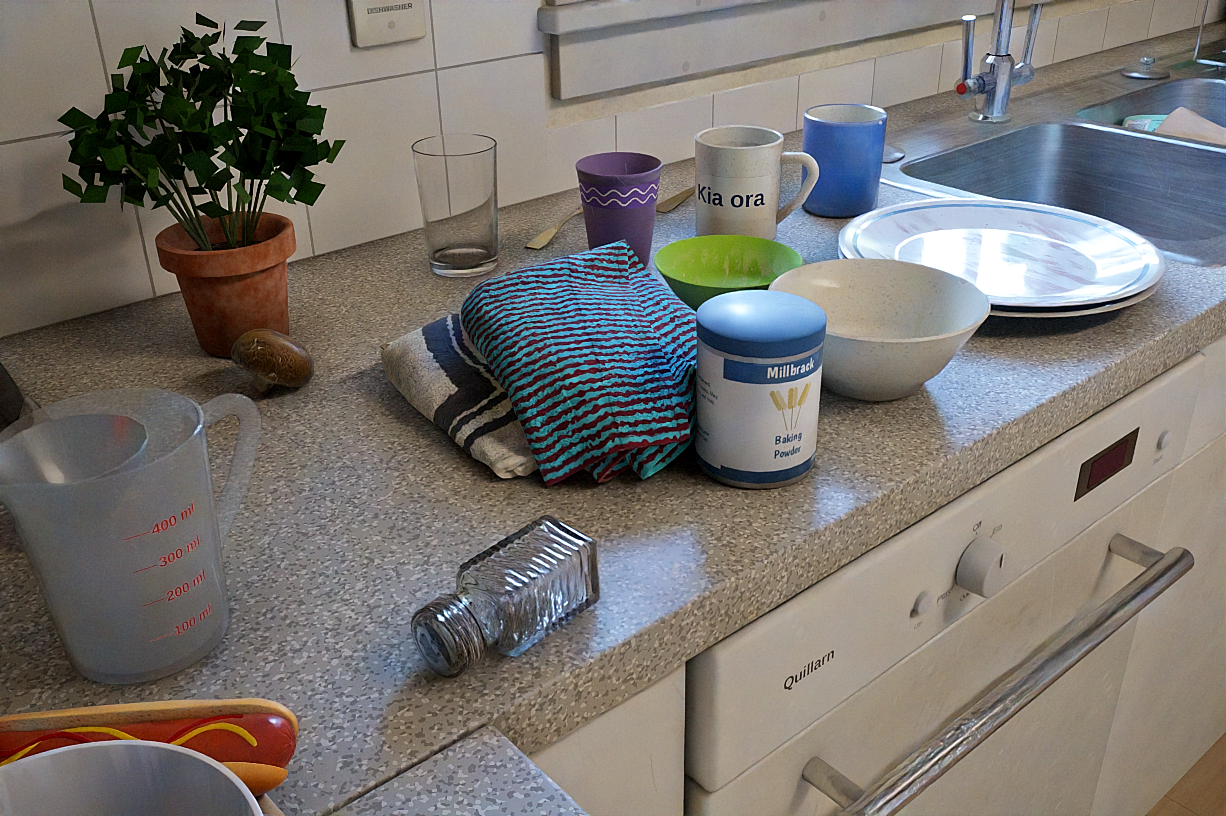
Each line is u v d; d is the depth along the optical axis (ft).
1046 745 3.460
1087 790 3.893
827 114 3.816
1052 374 2.698
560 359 2.300
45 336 2.997
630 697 2.037
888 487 2.264
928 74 5.216
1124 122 5.230
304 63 3.267
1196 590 4.051
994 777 3.264
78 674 1.809
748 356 2.127
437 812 1.547
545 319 2.398
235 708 1.539
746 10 4.295
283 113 2.657
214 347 2.841
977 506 2.562
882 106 5.076
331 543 2.123
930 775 2.450
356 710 1.726
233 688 1.774
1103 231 3.320
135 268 3.154
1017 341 2.866
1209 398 3.456
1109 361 2.755
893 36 4.999
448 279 3.314
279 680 1.789
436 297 3.193
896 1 4.848
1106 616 2.890
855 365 2.480
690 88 4.317
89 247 3.054
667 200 3.893
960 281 2.690
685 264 3.122
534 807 1.552
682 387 2.281
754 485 2.257
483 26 3.609
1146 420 3.045
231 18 3.090
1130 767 4.281
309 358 2.655
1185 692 4.419
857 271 2.816
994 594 2.612
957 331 2.423
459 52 3.585
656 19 4.025
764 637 2.163
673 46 4.120
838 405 2.577
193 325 2.859
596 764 2.040
